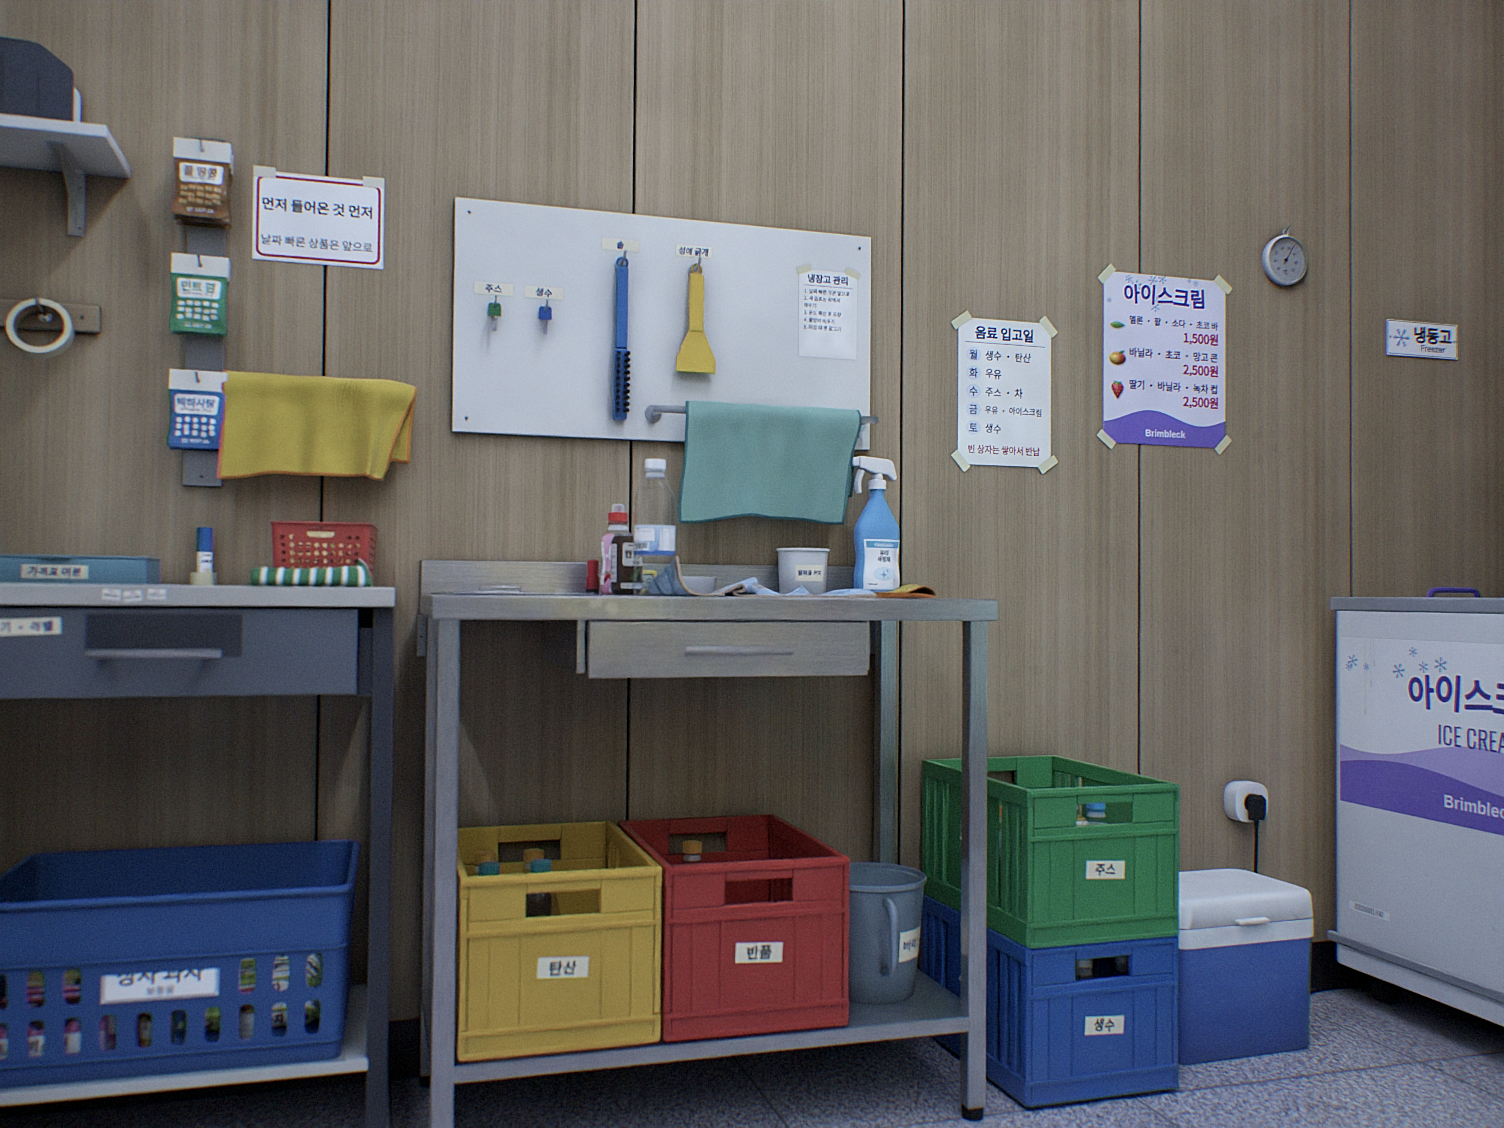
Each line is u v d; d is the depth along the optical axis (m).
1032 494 2.556
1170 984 2.148
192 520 2.102
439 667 1.798
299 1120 2.007
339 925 1.812
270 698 2.132
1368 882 2.584
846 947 1.968
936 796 2.402
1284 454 2.734
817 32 2.439
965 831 2.046
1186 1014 2.275
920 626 2.479
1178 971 2.277
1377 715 2.567
